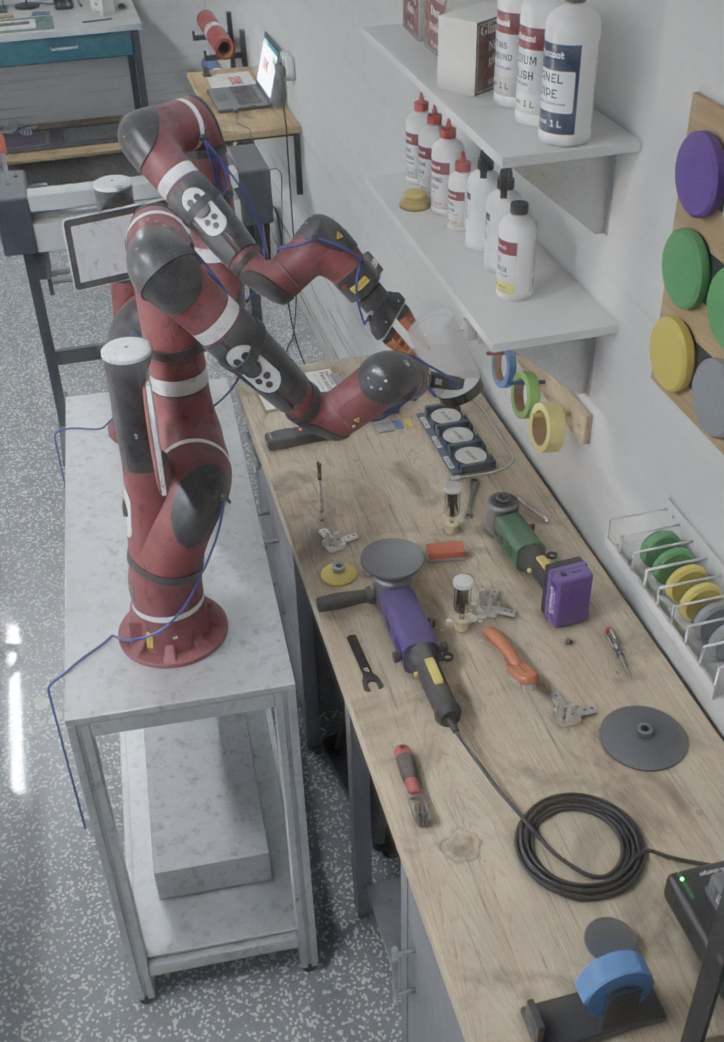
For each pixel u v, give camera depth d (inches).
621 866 69.54
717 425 69.53
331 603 87.06
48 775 123.07
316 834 115.94
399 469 104.65
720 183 65.17
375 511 99.58
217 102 192.00
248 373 73.71
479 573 92.47
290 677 82.24
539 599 89.73
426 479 103.26
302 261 87.07
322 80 162.97
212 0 253.81
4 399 187.02
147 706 80.32
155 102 276.40
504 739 78.23
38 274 157.37
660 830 71.85
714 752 76.81
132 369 71.22
